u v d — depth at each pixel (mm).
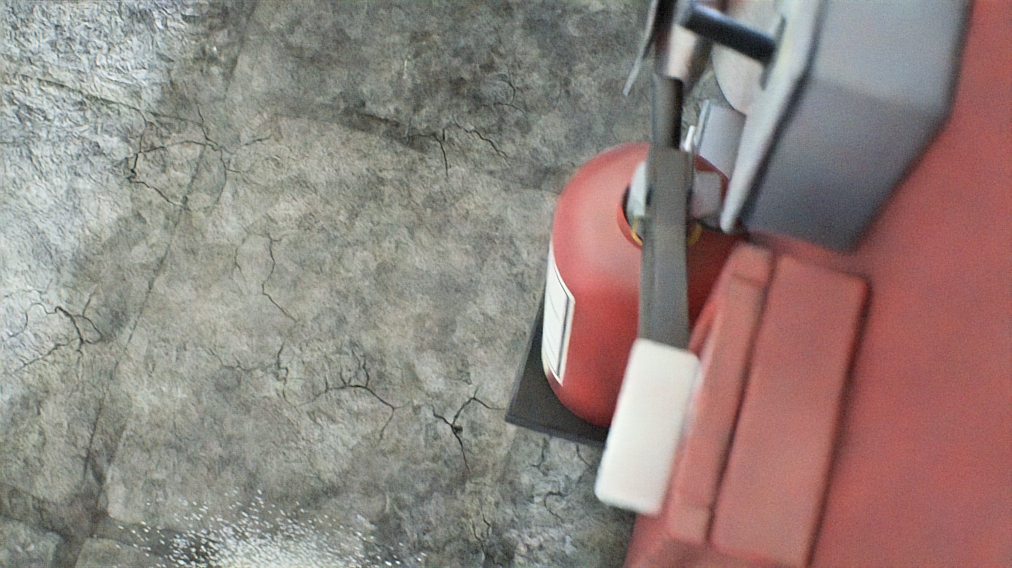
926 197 353
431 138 1861
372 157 1852
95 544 1701
